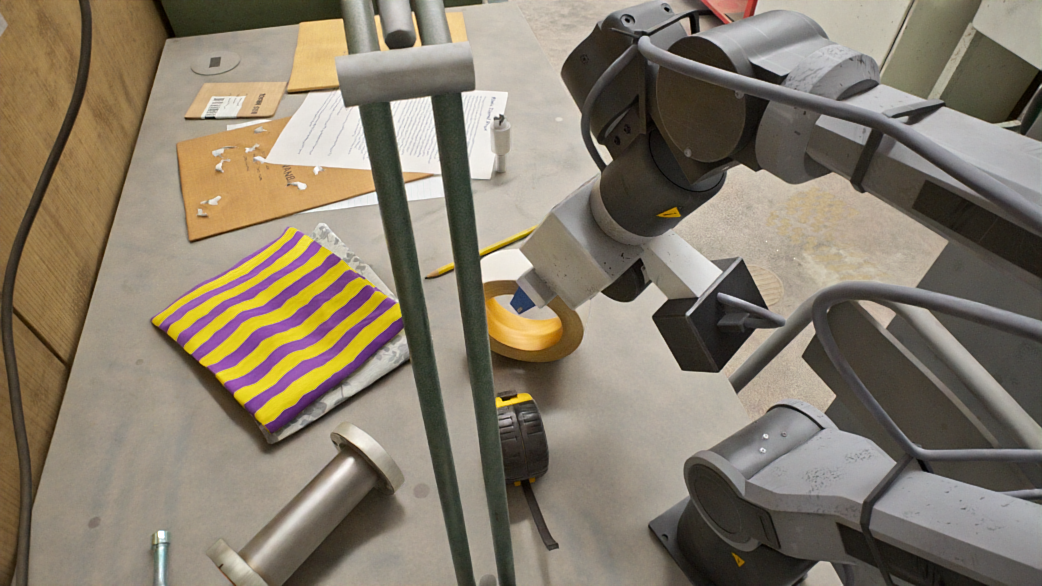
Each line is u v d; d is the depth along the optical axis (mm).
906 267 1710
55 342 593
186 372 582
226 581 457
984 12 1487
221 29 1094
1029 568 227
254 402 524
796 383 1457
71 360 614
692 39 257
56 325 600
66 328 616
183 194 751
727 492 354
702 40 253
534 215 730
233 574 395
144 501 498
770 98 216
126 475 513
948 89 1665
